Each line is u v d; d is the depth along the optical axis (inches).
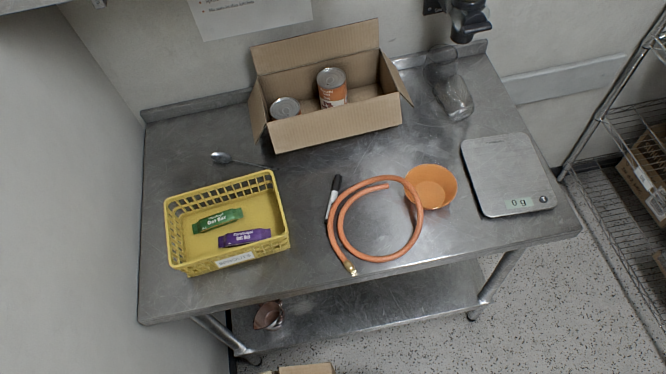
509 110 45.69
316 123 42.17
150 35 41.93
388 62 44.88
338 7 43.01
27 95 31.23
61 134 34.47
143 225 43.32
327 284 38.87
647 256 71.87
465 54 49.93
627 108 66.30
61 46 37.26
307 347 70.25
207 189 40.85
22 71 31.25
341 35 43.27
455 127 45.31
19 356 25.45
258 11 41.76
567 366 64.91
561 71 55.33
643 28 52.74
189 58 44.95
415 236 38.35
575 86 58.34
